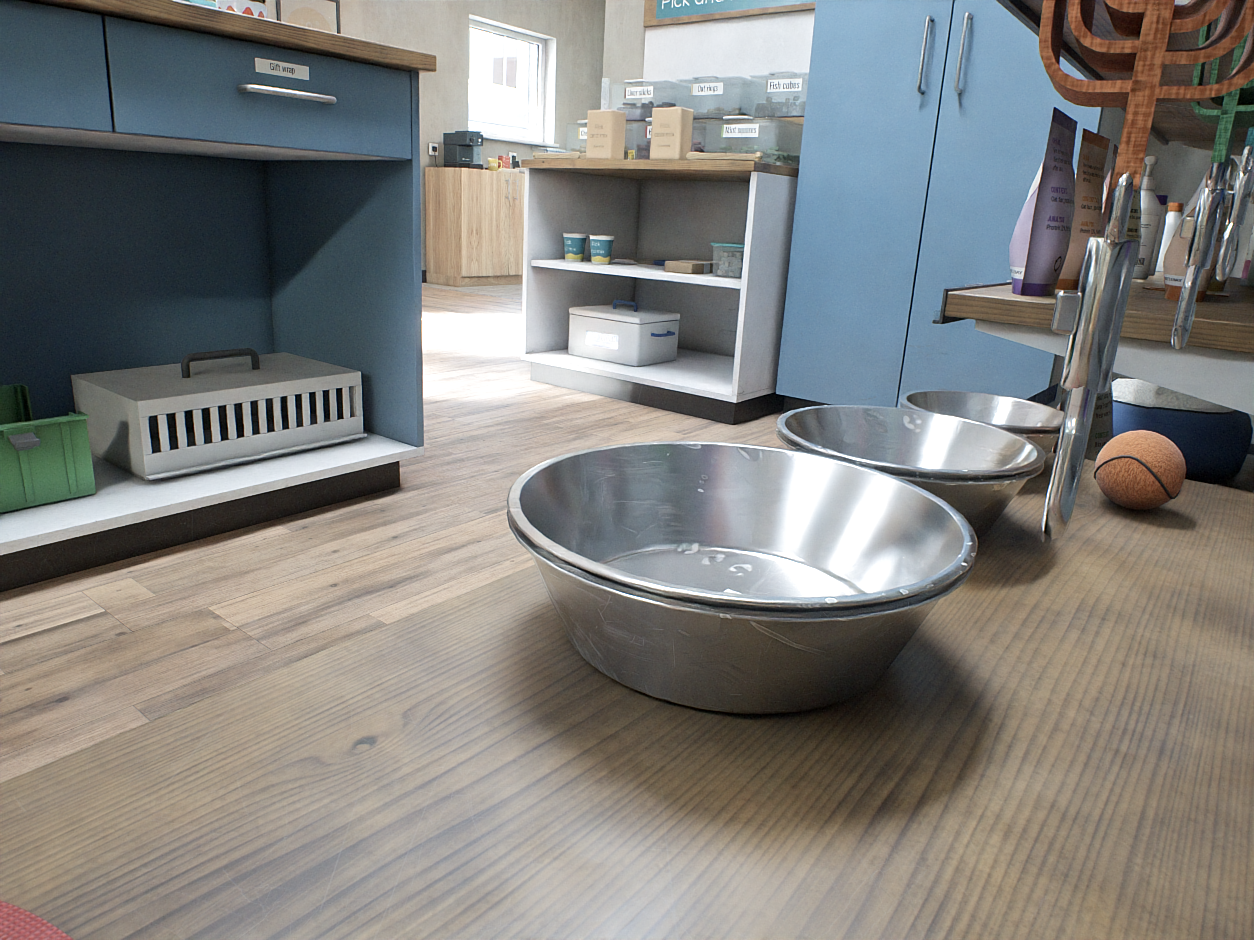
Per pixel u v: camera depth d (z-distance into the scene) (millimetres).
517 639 403
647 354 2962
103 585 1341
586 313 3025
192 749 309
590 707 351
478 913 245
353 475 1781
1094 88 136
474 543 1594
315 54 1460
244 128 1391
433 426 2408
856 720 352
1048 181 839
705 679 336
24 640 1164
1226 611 474
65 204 1694
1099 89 136
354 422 1843
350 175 1800
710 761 320
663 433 2468
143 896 243
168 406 1516
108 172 1744
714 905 252
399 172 1698
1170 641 434
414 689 357
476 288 6428
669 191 3304
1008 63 2097
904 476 509
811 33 2830
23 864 251
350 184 1806
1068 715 362
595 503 473
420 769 306
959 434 642
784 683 335
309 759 308
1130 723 358
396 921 240
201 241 1928
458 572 1465
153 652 1155
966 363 2308
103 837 264
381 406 1891
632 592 318
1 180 1599
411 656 383
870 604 317
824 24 2365
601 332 2999
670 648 330
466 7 6399
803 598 306
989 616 453
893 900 257
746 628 313
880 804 301
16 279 1655
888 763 324
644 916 247
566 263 2893
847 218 2437
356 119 1550
